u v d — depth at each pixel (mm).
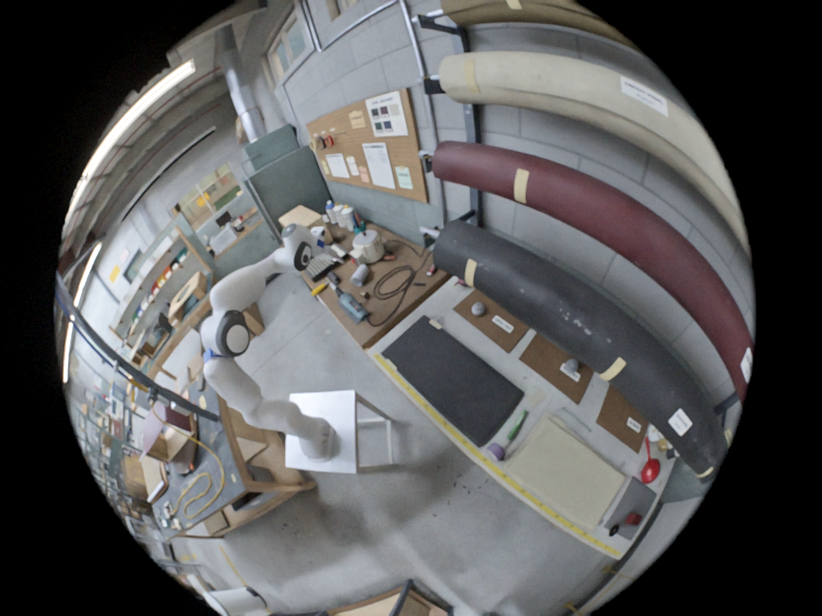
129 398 2242
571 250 610
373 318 1092
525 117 412
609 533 229
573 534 324
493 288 534
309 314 2468
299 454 814
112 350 284
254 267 547
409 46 391
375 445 1508
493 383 776
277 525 1074
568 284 411
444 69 271
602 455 482
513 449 624
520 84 205
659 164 166
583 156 365
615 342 321
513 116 437
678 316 302
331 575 774
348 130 1012
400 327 1031
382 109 730
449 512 1101
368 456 1460
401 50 423
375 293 1191
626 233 225
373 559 901
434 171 500
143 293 1340
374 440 1534
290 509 1192
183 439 759
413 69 488
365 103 761
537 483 514
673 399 186
